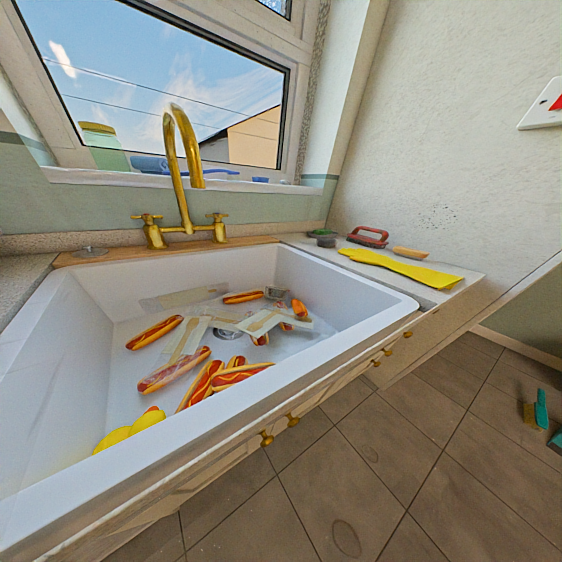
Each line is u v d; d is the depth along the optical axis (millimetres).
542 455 743
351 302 463
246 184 590
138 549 501
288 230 785
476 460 716
